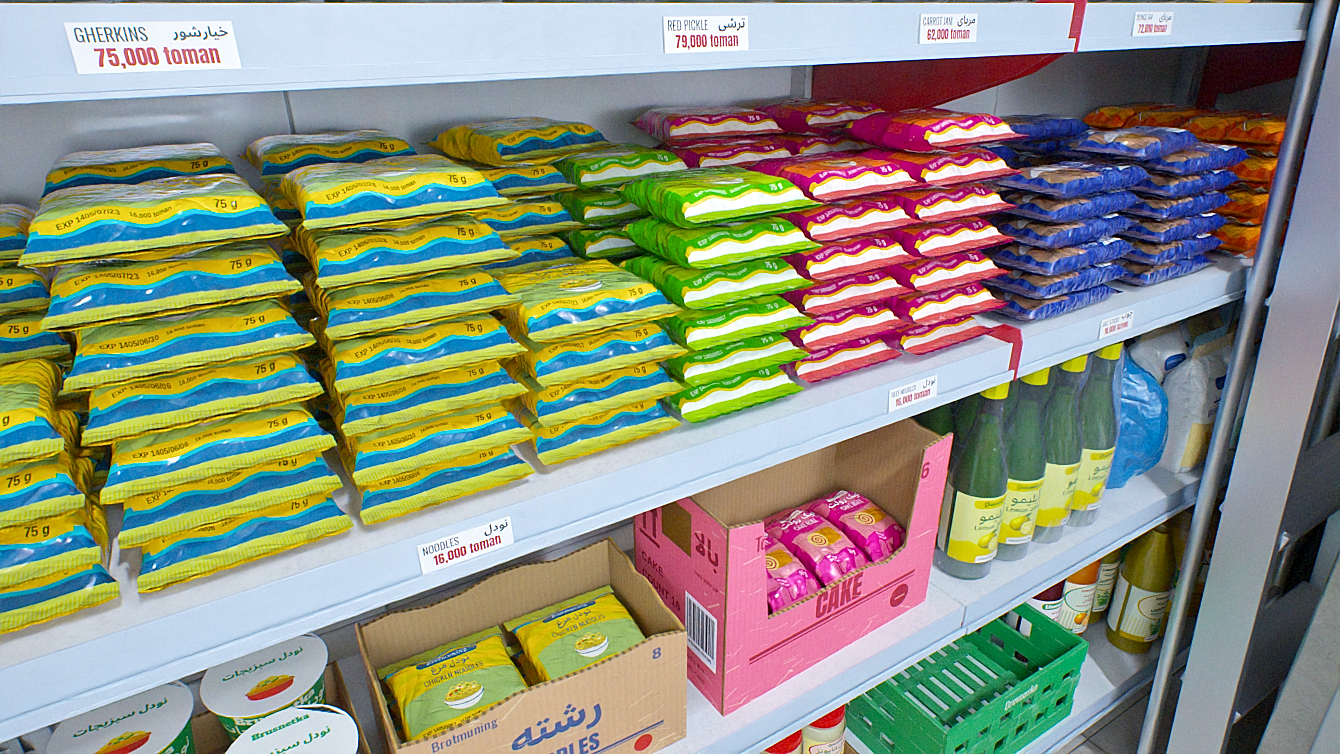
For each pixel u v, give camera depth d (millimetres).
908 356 744
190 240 386
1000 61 702
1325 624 953
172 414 414
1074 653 1144
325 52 375
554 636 723
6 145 570
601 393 563
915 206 678
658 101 835
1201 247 934
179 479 413
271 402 432
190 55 346
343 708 761
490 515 515
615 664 657
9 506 386
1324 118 834
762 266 606
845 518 888
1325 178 845
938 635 892
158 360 399
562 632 729
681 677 706
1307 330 890
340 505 524
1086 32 668
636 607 768
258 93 641
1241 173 981
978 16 594
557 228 646
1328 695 968
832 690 812
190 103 620
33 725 402
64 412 457
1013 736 1132
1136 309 877
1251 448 967
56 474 399
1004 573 958
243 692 639
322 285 416
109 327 404
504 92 746
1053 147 977
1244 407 1183
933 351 722
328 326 438
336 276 426
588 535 990
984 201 711
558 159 653
